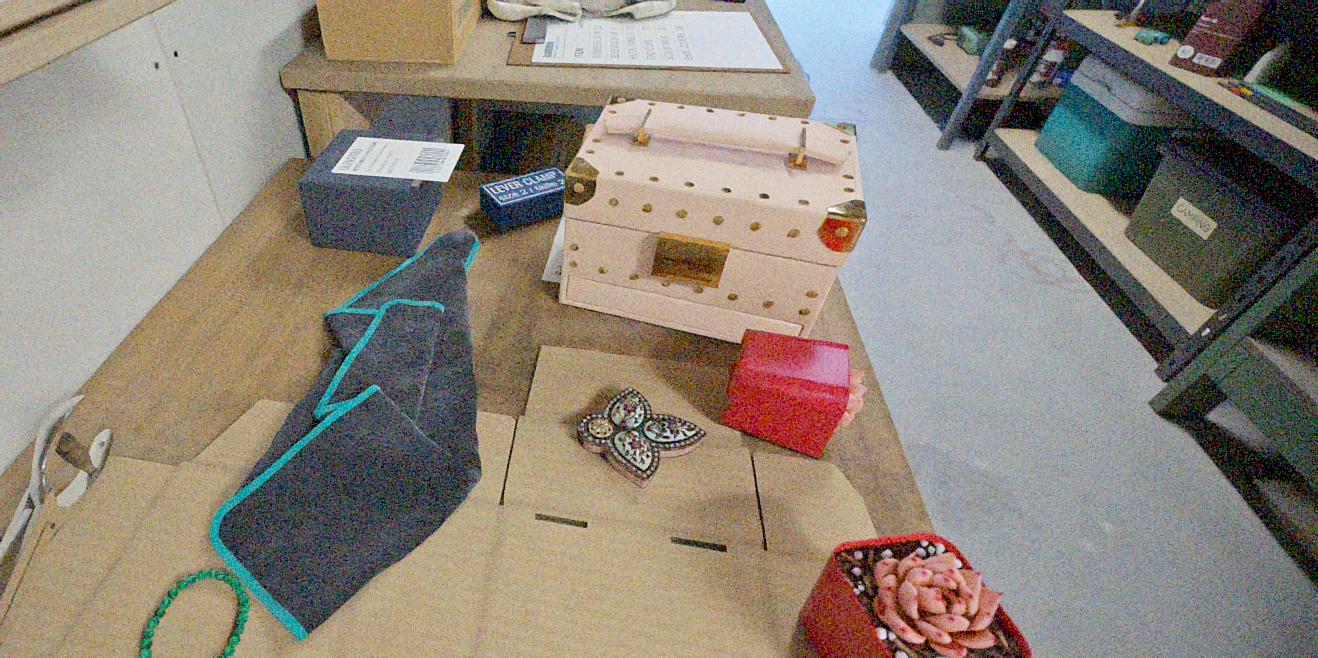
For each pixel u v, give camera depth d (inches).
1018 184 86.08
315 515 15.20
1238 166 59.11
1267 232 53.39
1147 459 52.06
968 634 10.39
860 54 125.93
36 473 14.52
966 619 10.51
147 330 21.01
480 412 17.79
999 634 10.68
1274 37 69.03
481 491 15.83
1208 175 58.42
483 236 24.78
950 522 48.21
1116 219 70.63
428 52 28.18
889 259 73.86
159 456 17.05
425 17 27.18
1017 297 68.08
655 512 15.26
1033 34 99.35
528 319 20.95
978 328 64.54
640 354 19.56
